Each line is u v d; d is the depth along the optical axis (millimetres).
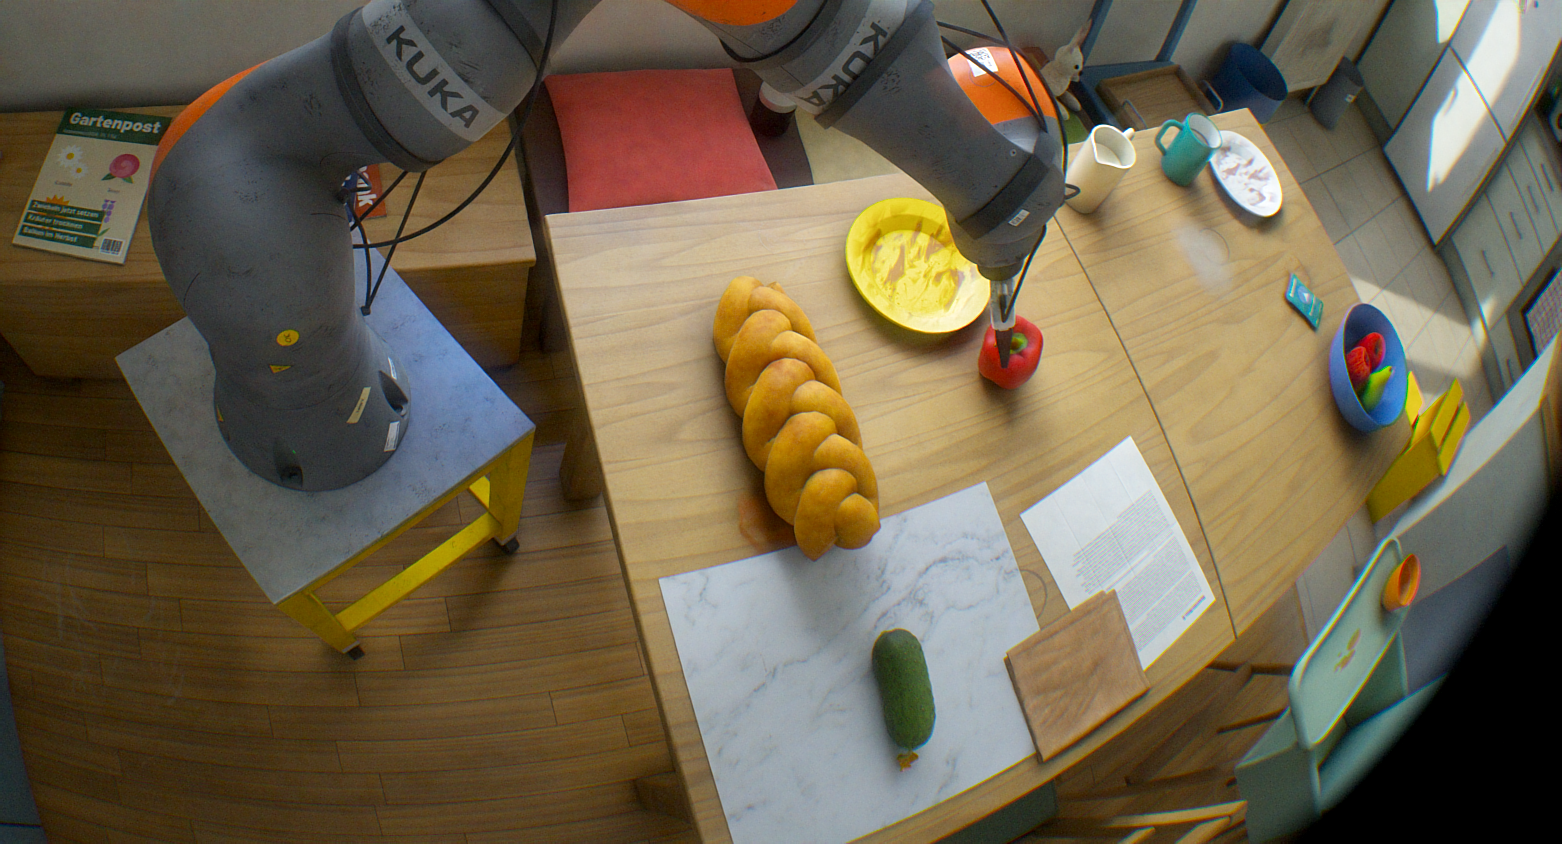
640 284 928
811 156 1499
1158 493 739
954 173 635
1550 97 1350
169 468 1309
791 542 715
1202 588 625
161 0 1278
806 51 623
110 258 1142
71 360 1305
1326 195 2209
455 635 1182
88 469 1258
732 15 593
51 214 1173
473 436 913
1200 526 697
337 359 694
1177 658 557
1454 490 772
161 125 1349
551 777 990
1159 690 529
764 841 462
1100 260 1009
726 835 470
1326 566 1130
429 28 594
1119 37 1942
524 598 1254
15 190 1196
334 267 628
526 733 1054
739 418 816
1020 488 760
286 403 729
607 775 1001
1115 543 695
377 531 807
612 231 977
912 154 646
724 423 811
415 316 1021
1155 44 2016
